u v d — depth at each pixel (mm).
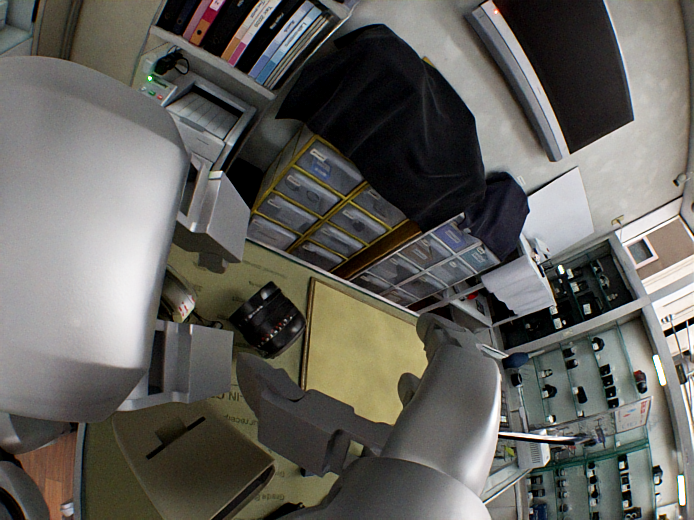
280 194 1059
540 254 2006
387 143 871
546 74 801
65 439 473
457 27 746
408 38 800
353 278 1638
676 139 964
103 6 449
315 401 110
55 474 387
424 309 1903
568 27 599
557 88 846
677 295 1372
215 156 845
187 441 142
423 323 209
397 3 672
